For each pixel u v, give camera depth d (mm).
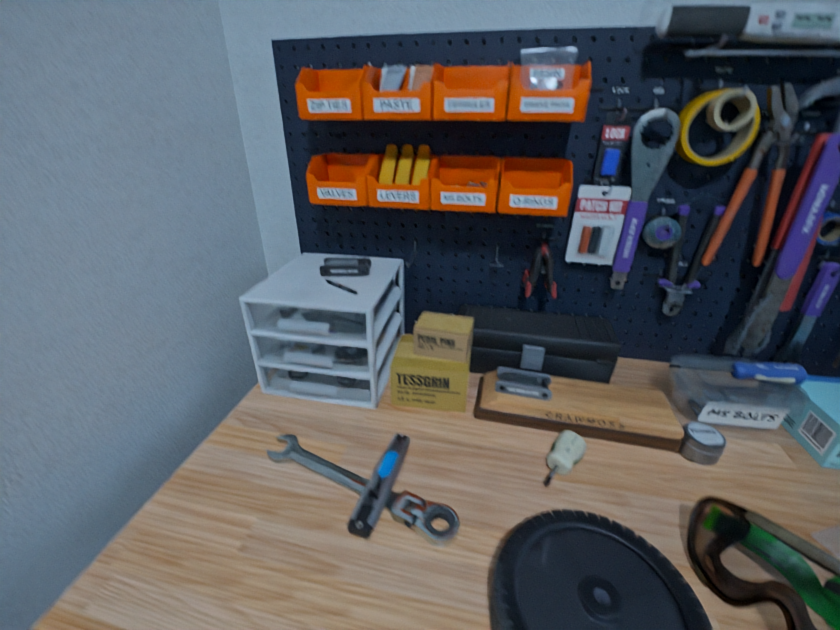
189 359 636
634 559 346
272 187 745
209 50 608
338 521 426
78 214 439
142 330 541
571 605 311
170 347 594
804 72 482
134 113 494
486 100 497
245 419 571
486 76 551
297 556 391
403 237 736
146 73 504
